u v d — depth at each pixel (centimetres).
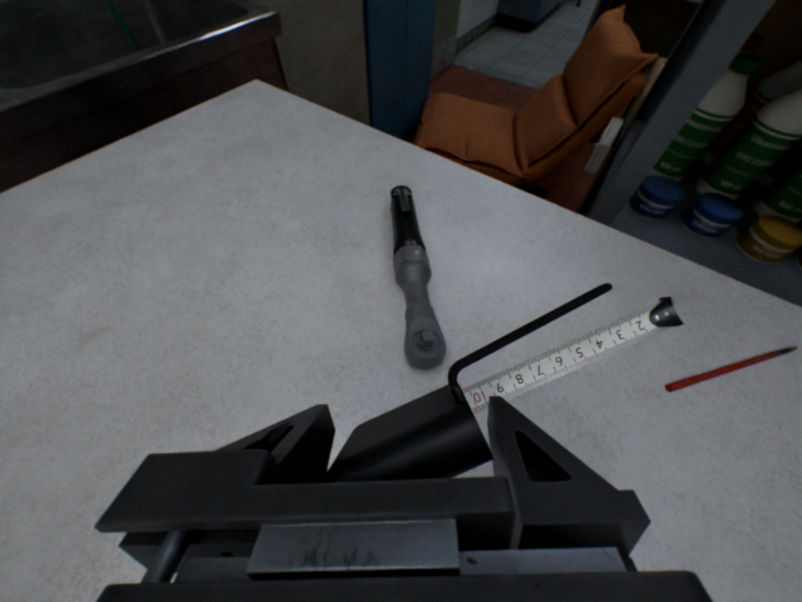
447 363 32.2
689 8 195.3
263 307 34.7
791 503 26.8
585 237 43.0
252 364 31.1
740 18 30.8
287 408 29.0
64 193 42.7
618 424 29.7
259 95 59.2
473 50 305.2
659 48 213.5
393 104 178.0
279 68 95.8
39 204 41.4
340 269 38.0
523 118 184.6
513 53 306.0
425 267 34.1
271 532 6.6
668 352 34.1
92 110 64.4
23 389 28.8
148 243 38.7
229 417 28.4
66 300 33.9
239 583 5.7
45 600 21.5
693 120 51.6
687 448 28.8
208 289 35.6
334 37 124.9
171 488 7.3
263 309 34.5
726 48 32.5
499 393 15.2
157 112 73.8
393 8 144.6
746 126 51.5
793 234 47.6
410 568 5.9
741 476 27.8
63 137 62.7
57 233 38.9
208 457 7.9
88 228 39.6
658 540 25.0
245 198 43.9
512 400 30.4
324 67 127.4
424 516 6.5
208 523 6.7
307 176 47.1
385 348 32.7
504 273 38.9
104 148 48.3
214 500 7.0
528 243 41.8
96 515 24.1
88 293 34.5
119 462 26.1
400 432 11.6
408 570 6.0
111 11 91.2
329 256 39.0
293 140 51.9
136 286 35.3
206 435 27.5
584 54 155.7
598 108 146.5
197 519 6.7
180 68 73.2
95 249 37.8
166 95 73.7
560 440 28.7
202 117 54.2
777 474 28.0
